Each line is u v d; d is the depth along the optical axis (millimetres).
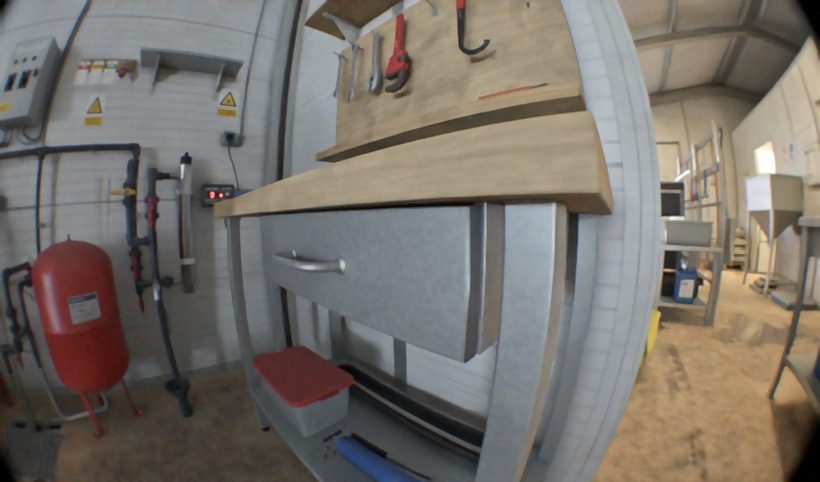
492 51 585
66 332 397
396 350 922
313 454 544
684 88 3129
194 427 730
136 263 818
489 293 216
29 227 421
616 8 366
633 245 433
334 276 316
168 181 1009
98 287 559
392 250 247
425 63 734
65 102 500
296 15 1380
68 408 412
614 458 559
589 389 487
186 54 853
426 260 221
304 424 630
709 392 610
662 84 3235
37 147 393
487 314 216
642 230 417
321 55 1213
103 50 590
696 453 366
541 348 162
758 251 1861
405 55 728
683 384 768
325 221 324
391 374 951
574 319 463
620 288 452
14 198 326
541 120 120
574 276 526
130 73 754
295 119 1407
